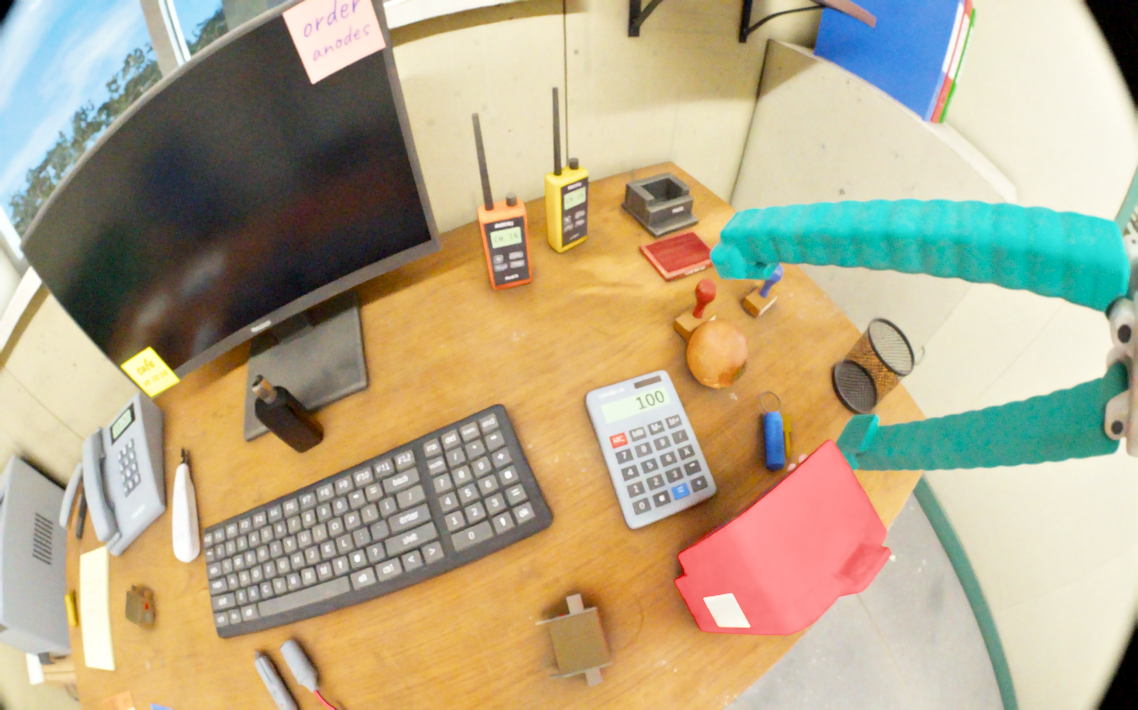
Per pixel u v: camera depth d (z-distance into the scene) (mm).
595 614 280
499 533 334
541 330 481
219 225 265
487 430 384
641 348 460
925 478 899
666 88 584
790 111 616
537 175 616
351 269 386
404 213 369
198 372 476
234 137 219
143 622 229
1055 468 338
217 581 283
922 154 383
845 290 688
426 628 299
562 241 538
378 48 233
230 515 349
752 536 179
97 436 312
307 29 190
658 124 642
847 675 685
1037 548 371
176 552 287
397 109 285
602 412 395
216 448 400
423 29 355
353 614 302
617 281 523
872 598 801
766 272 227
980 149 413
